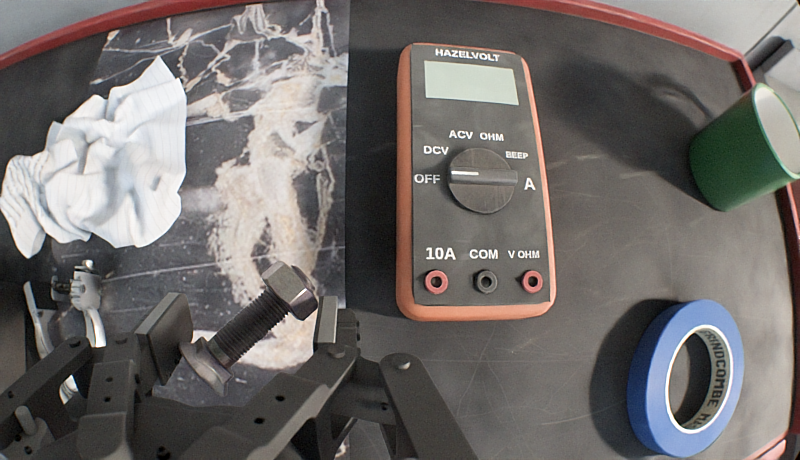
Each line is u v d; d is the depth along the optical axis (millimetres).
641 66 313
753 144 204
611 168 280
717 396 222
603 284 256
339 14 302
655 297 255
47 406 80
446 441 82
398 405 95
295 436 98
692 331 225
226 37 292
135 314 232
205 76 281
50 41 280
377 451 222
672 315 230
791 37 296
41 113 269
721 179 250
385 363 112
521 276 214
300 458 78
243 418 80
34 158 202
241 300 240
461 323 245
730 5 295
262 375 229
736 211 281
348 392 113
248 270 245
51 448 60
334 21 300
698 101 310
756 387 237
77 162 226
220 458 64
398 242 230
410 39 299
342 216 257
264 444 73
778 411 230
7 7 245
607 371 240
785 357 245
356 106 280
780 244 276
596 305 252
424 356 239
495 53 252
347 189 263
